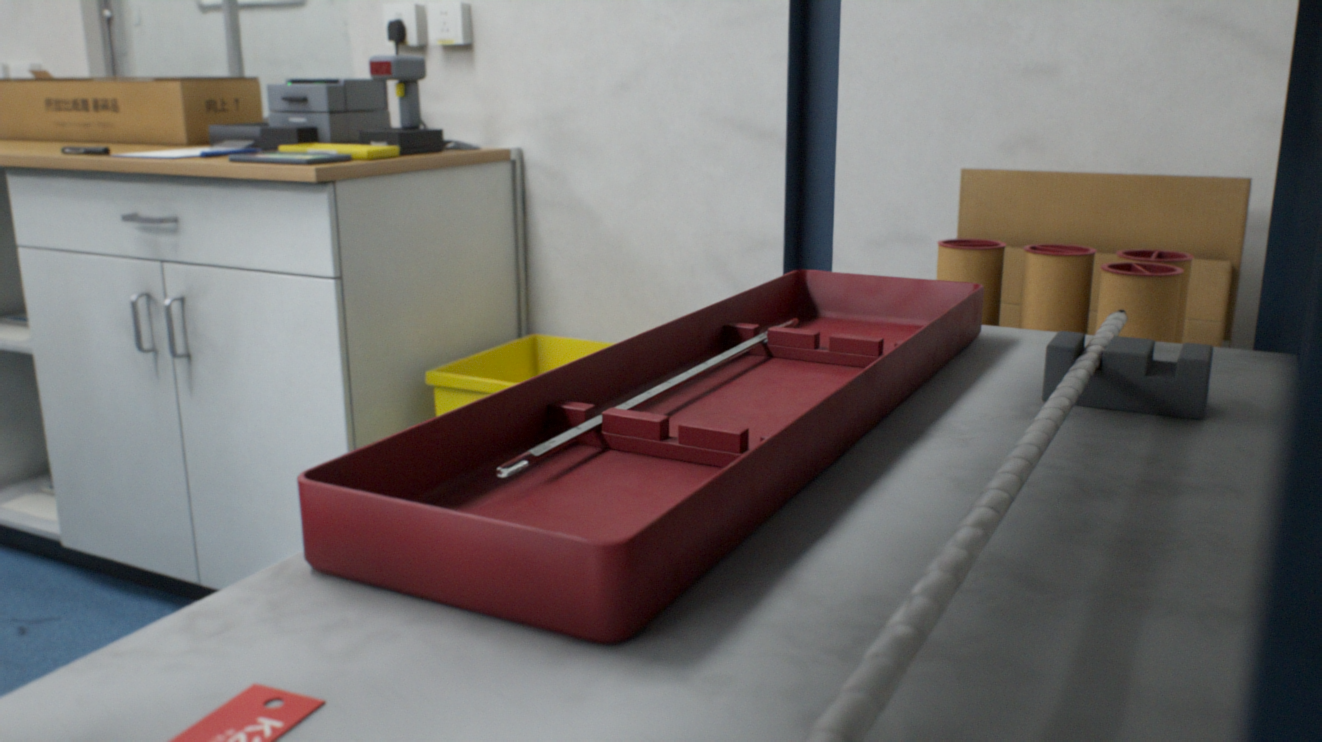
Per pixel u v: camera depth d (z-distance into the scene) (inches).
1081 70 73.17
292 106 88.53
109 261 87.75
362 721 15.58
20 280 111.57
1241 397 30.85
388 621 18.43
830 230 41.83
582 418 26.49
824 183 41.52
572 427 26.70
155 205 83.90
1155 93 71.49
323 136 87.77
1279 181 34.79
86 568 103.16
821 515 22.76
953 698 16.09
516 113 93.75
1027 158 75.94
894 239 81.41
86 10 115.53
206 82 97.38
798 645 17.60
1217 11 68.91
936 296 38.51
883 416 28.66
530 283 96.99
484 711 15.81
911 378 30.56
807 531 21.97
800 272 40.47
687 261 89.53
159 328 86.83
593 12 88.38
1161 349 36.22
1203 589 19.44
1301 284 3.95
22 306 112.05
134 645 17.69
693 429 25.16
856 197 82.00
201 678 16.71
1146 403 29.30
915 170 79.58
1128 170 73.23
